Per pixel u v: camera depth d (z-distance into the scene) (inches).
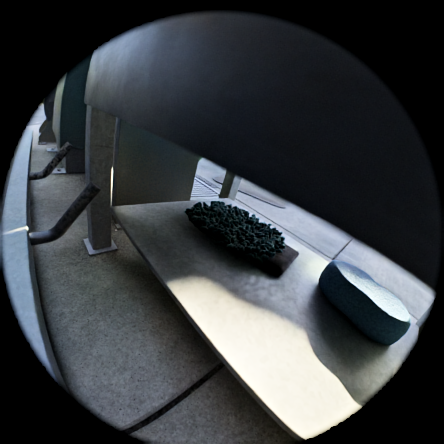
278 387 6.85
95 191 11.84
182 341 11.55
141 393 8.51
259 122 2.98
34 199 18.83
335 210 2.45
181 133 4.39
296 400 6.52
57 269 12.88
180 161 20.45
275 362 7.74
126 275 14.58
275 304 10.72
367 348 9.50
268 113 2.85
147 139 16.82
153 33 4.58
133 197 19.01
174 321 12.56
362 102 1.98
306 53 2.26
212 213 16.14
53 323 9.74
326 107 2.28
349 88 2.04
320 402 6.57
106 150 12.17
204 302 9.47
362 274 12.30
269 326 9.31
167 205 17.37
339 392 7.05
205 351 11.42
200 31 3.43
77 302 11.42
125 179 17.46
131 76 5.76
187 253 12.35
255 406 9.38
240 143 3.31
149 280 14.86
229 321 8.94
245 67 2.94
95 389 7.89
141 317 12.08
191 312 8.78
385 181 2.00
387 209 2.04
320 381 7.39
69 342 9.28
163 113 4.77
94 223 14.27
